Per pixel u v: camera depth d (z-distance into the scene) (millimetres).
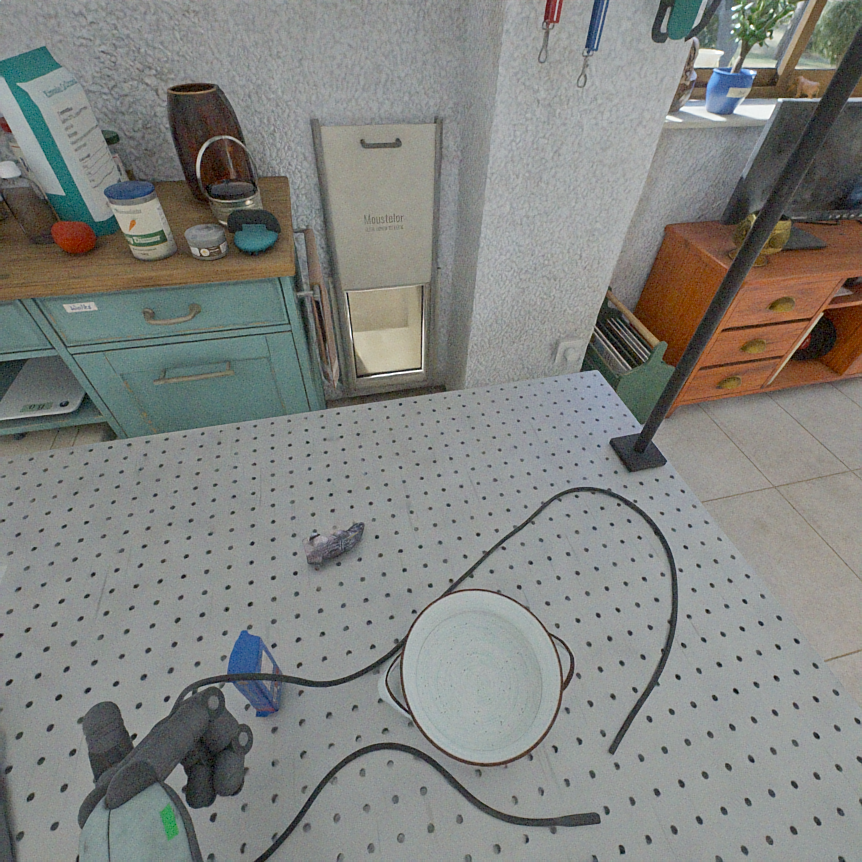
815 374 1799
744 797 399
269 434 678
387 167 1207
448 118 1184
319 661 464
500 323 1415
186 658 462
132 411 1032
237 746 317
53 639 471
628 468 649
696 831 382
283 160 1163
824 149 1274
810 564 1351
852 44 333
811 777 411
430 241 1383
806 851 376
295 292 952
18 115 750
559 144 1072
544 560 550
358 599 510
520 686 447
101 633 476
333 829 376
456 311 1528
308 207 1258
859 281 1540
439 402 738
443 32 1057
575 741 424
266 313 938
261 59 1014
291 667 460
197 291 872
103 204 884
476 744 410
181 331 924
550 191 1148
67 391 1049
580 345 1527
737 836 381
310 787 394
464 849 370
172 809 251
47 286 784
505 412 727
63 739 412
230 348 976
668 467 658
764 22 1218
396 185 1244
